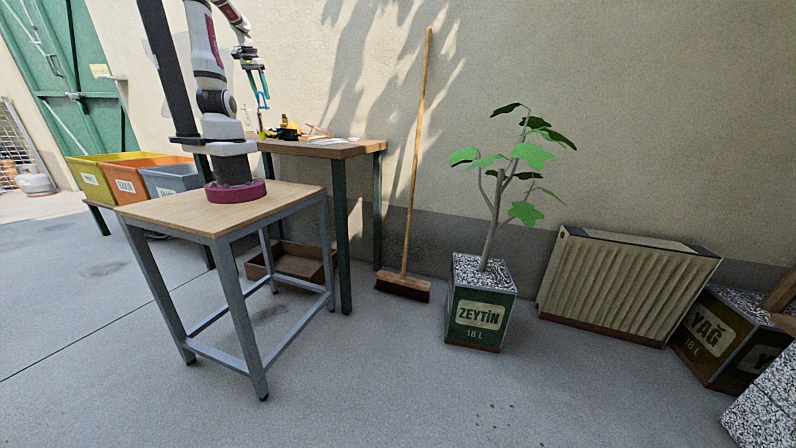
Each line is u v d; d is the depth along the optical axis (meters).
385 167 1.296
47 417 0.721
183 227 0.565
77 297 1.178
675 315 0.973
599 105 0.910
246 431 0.710
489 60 0.974
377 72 1.134
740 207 0.882
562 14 0.855
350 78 1.186
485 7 0.918
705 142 0.851
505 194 1.140
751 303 0.865
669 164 0.905
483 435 0.725
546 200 1.090
